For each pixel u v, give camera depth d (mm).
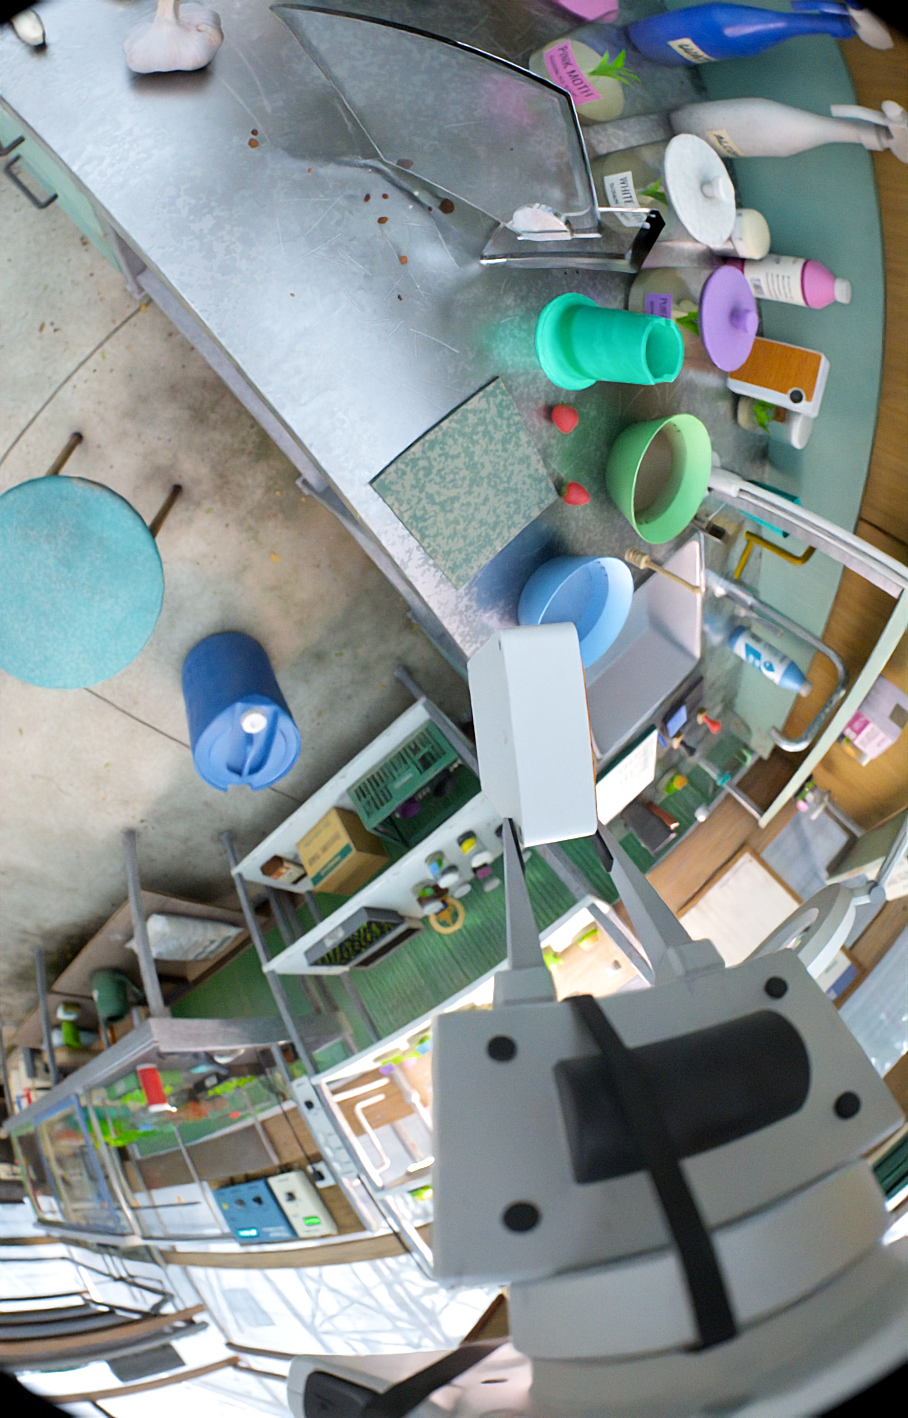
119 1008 1318
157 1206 847
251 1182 841
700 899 1222
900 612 356
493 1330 413
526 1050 70
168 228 128
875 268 179
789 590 741
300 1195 781
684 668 865
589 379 313
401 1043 1085
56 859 1243
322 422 263
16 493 326
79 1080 842
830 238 193
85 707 1054
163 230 127
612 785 963
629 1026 72
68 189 160
